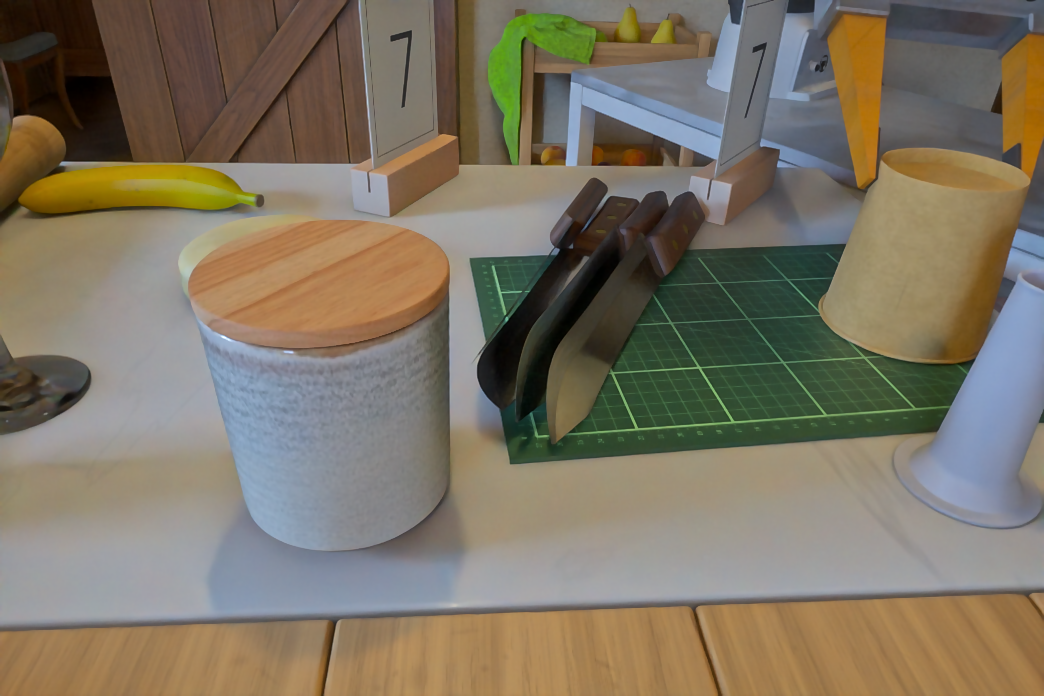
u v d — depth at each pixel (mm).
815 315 467
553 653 259
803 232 590
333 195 629
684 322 455
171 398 378
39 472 329
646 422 368
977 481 322
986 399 308
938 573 295
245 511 312
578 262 496
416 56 602
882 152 807
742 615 275
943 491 329
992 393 306
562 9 1931
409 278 258
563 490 329
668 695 247
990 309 420
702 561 297
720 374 407
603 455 348
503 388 357
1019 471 346
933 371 416
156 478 328
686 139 949
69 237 541
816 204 645
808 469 346
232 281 252
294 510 270
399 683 247
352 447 255
